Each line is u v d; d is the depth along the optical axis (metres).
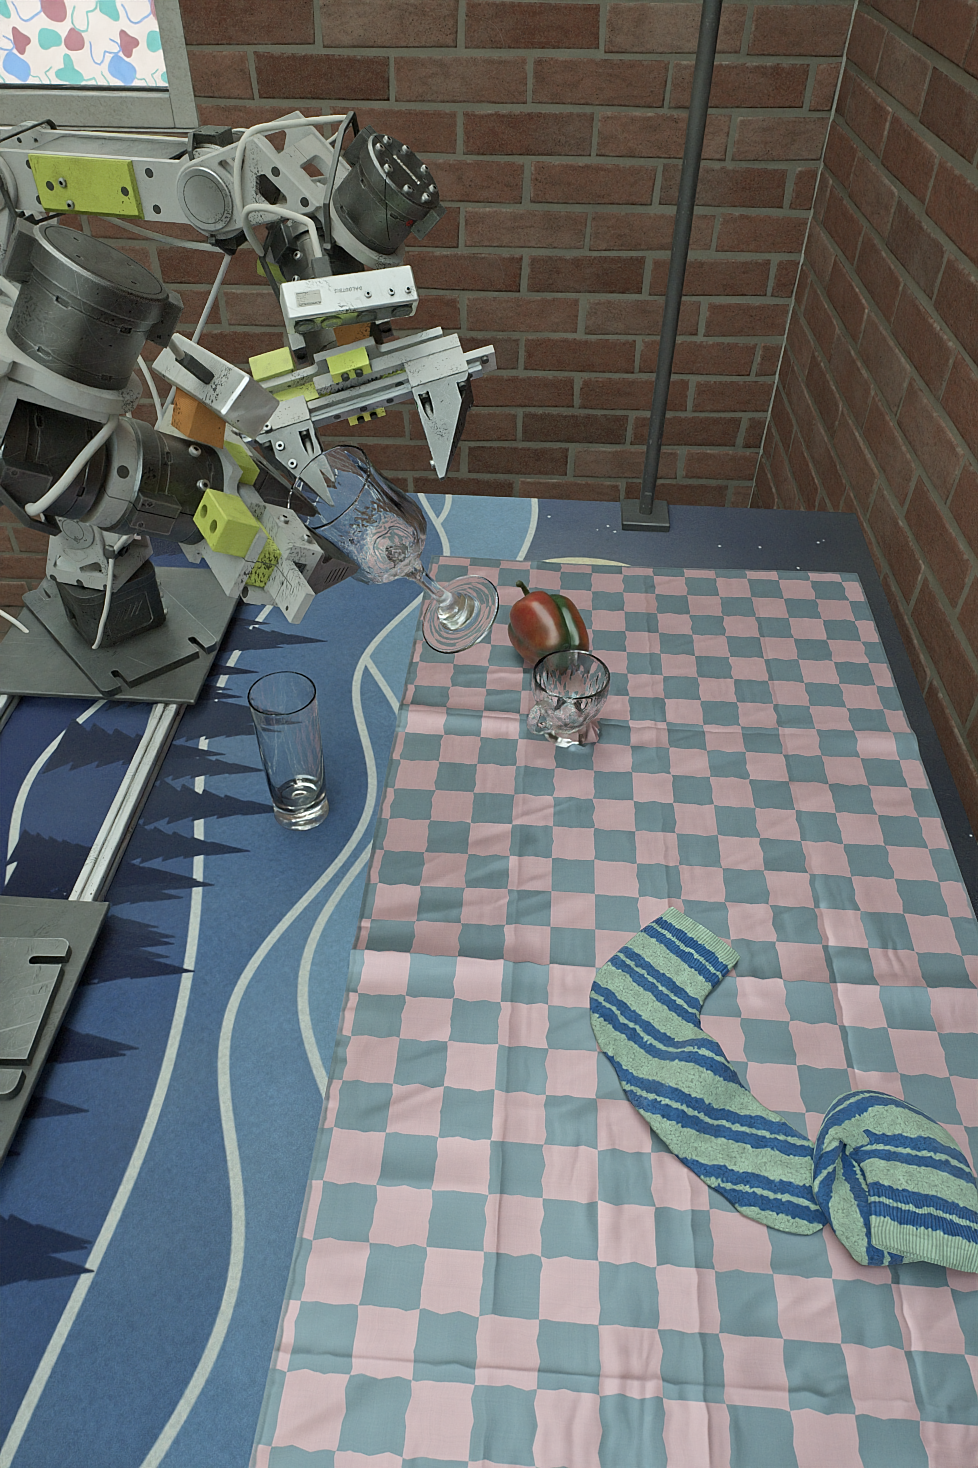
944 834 0.929
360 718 1.035
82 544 0.977
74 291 0.449
